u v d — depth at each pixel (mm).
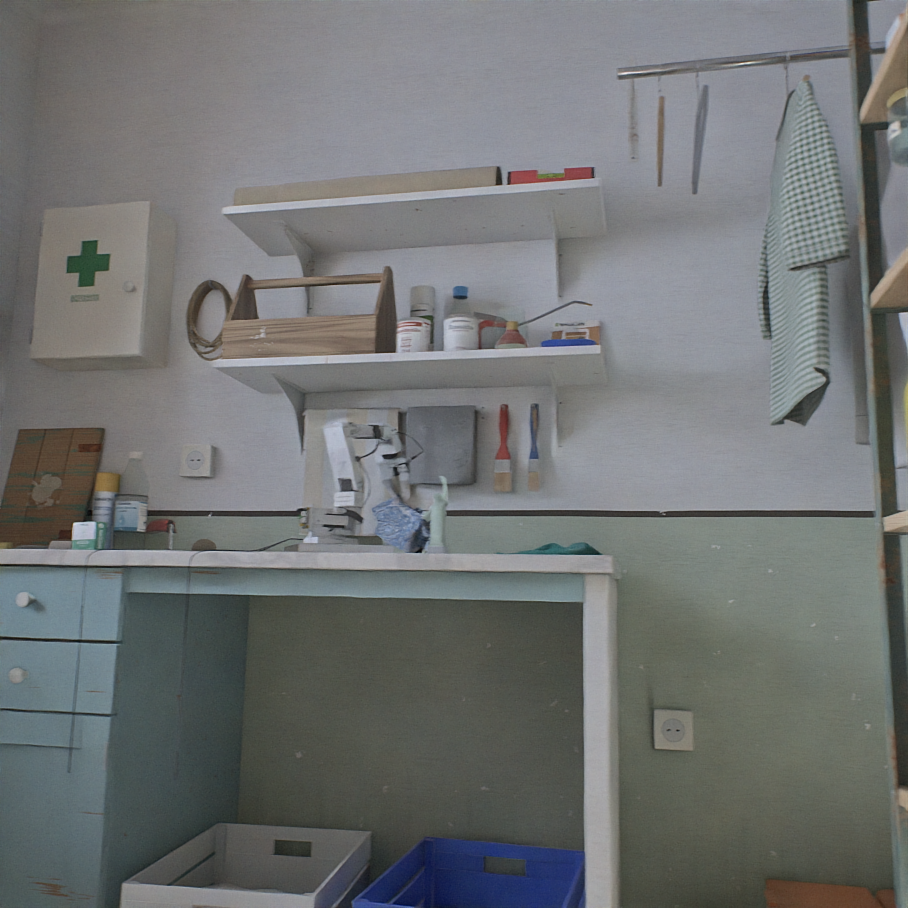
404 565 1616
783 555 2063
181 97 2610
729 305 2180
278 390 2357
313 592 1687
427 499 2261
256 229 2278
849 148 2180
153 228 2416
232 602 2216
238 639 2246
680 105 2288
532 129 2364
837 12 2242
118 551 1741
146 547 2403
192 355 2467
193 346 2440
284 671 2268
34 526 2399
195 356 2464
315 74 2529
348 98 2495
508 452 2210
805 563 2050
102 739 1706
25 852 1711
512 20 2426
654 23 2339
